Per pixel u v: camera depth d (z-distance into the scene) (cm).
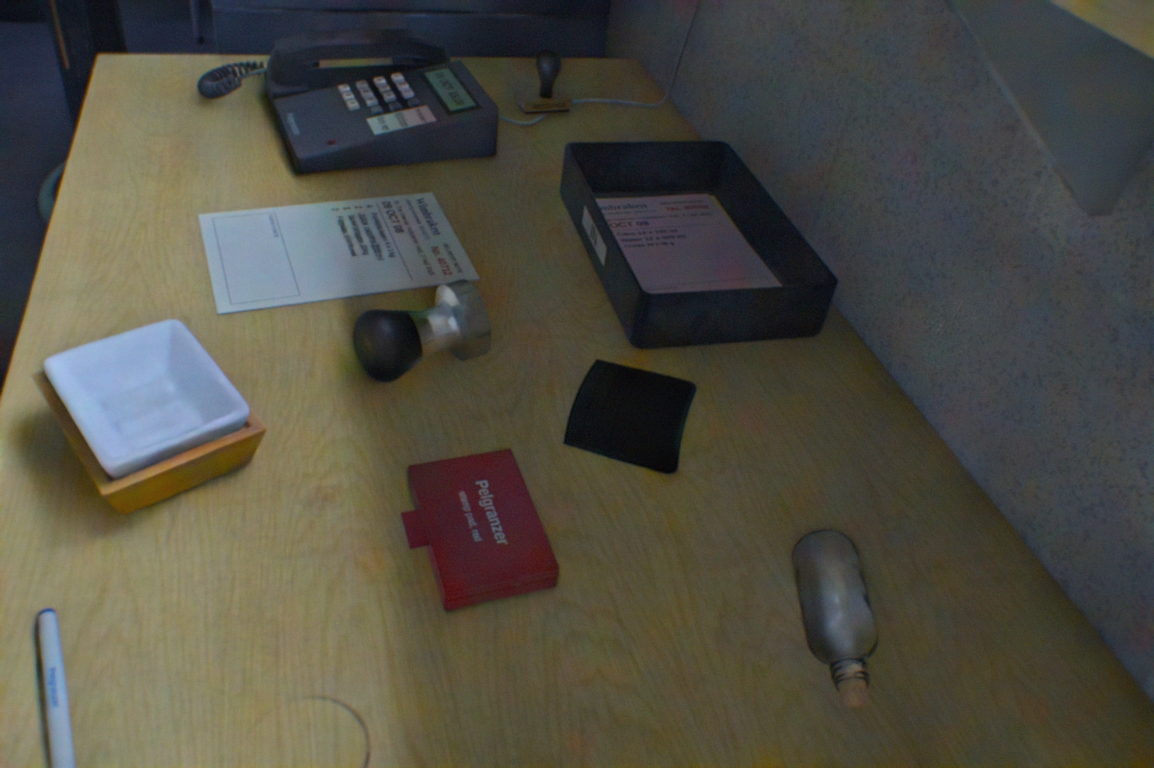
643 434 65.0
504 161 95.2
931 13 67.5
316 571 53.5
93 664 47.5
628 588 55.2
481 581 52.0
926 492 64.5
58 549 52.6
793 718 49.8
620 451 63.4
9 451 57.8
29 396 61.6
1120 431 54.6
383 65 103.5
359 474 59.7
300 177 87.9
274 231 80.0
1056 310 58.5
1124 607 55.4
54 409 56.0
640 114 108.2
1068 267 57.3
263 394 64.4
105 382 59.6
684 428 66.7
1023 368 61.6
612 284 76.3
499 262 80.6
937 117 67.7
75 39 164.2
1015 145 60.7
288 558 54.0
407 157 91.0
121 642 48.6
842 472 65.1
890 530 61.3
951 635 55.3
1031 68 45.4
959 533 61.8
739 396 70.3
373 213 84.1
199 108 96.4
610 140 101.9
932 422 71.1
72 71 168.2
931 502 63.8
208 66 104.6
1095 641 56.2
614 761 46.7
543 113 104.3
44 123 238.8
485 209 87.3
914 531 61.5
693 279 80.7
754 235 87.4
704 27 103.4
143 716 45.7
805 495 62.9
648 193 92.7
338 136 89.0
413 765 45.4
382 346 63.3
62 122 240.3
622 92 112.6
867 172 76.5
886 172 74.0
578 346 72.7
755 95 93.5
